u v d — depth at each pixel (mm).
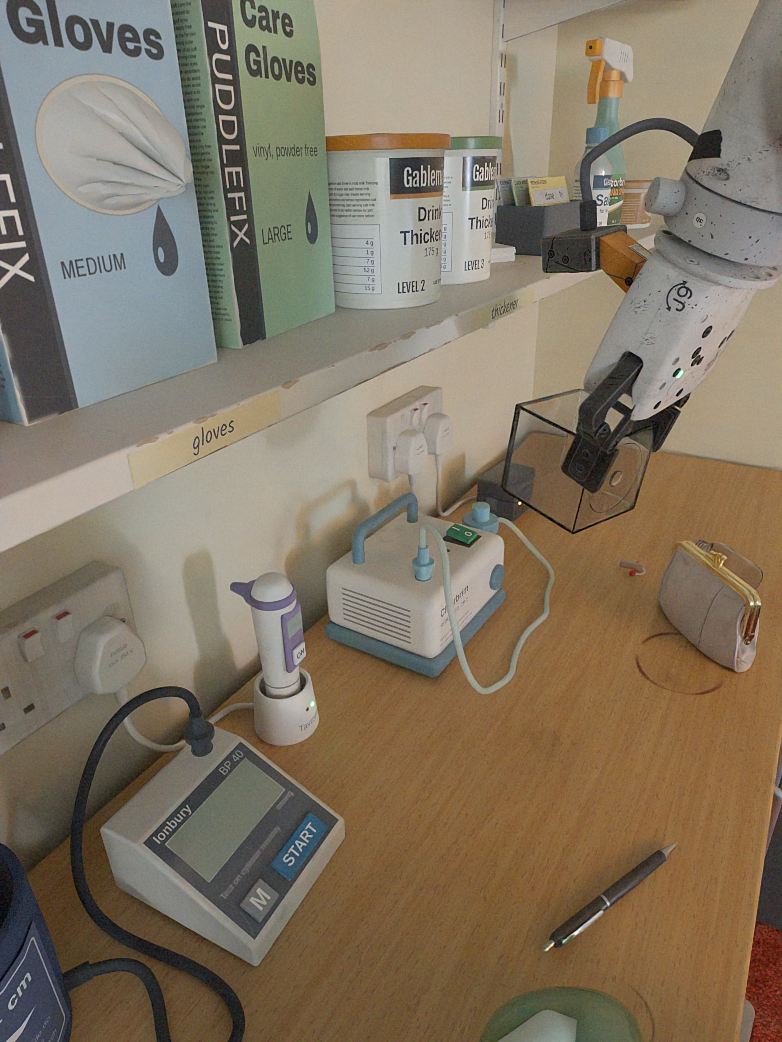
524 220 763
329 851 531
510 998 448
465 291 574
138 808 504
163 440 285
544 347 1321
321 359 387
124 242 319
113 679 526
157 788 520
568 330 1285
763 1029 1203
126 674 536
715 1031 428
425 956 473
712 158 371
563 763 620
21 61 264
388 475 877
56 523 251
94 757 488
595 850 542
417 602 689
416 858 539
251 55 378
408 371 927
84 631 518
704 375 487
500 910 500
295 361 384
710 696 692
